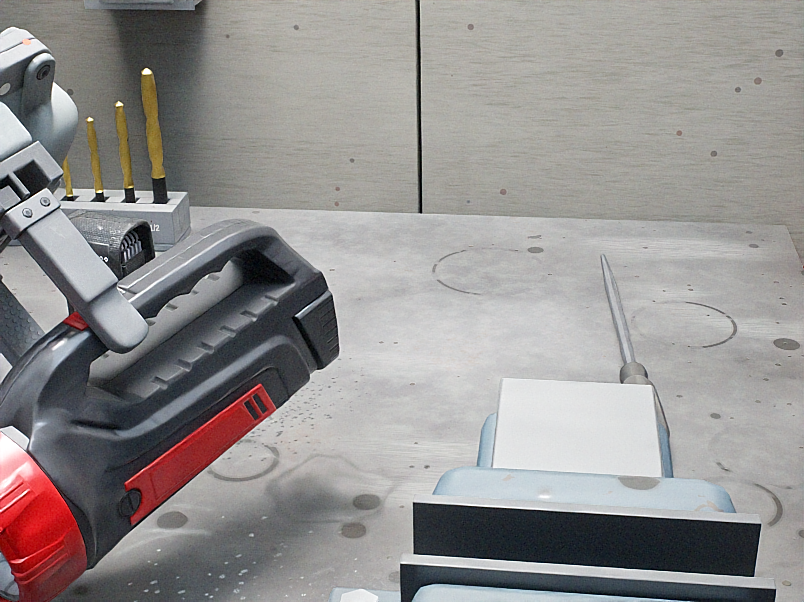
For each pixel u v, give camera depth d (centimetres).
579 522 44.2
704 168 115.2
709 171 115.2
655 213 117.8
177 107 119.4
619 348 91.0
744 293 99.3
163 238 108.5
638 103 113.3
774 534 70.1
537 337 92.9
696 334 92.9
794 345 91.0
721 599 40.4
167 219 107.6
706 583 40.3
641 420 59.4
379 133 117.9
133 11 115.7
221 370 62.1
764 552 68.6
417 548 45.7
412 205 120.7
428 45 113.4
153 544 70.3
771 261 104.9
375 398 85.0
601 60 111.9
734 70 110.8
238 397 63.3
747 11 108.3
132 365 61.1
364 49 114.4
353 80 115.9
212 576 67.6
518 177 118.0
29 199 55.6
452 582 41.6
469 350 91.2
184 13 115.2
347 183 120.6
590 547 44.6
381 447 79.2
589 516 44.0
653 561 44.5
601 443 57.6
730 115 112.6
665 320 95.1
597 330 93.7
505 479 46.5
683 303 97.8
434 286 101.5
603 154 115.9
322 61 115.5
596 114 114.2
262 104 118.1
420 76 116.8
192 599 65.8
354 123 117.8
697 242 109.0
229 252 62.5
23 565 52.7
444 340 92.7
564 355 90.2
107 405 57.2
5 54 62.5
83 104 120.6
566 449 57.2
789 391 84.8
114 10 115.9
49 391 55.3
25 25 117.8
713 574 44.4
